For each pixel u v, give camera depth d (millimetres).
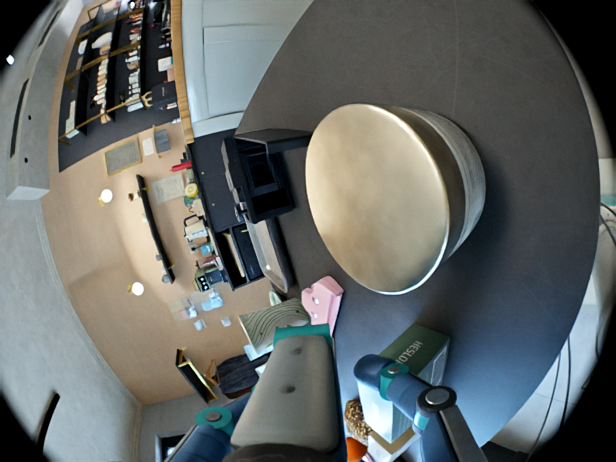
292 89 164
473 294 78
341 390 326
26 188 687
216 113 535
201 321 1955
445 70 55
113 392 1305
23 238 724
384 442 104
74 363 950
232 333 2124
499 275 63
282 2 348
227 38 380
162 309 1790
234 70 465
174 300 1833
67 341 1008
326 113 140
